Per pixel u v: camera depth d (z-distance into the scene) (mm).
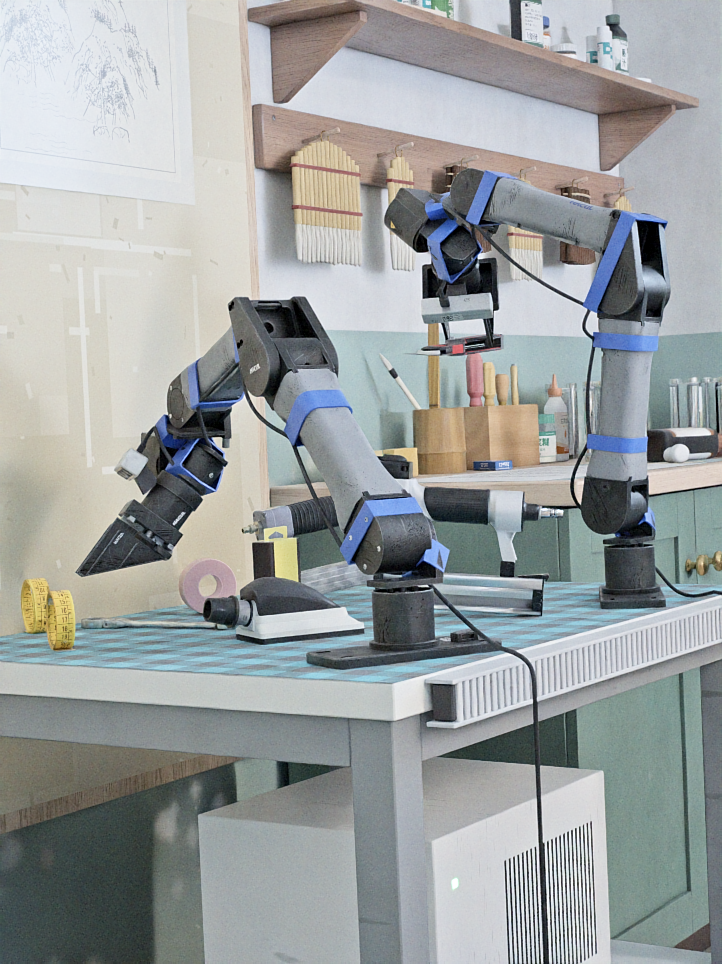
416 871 1664
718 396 3651
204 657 1853
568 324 3792
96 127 2456
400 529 1776
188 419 2144
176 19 2607
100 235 2463
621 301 2150
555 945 2127
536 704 1706
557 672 1810
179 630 2102
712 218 3906
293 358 1930
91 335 2444
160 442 2166
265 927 2040
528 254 3498
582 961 2183
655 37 3953
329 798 2144
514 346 3585
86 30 2442
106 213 2474
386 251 3190
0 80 2303
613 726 2720
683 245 3945
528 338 3636
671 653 2038
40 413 2357
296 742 1695
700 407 3836
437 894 1914
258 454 2761
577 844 2177
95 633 2109
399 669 1705
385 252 3187
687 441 3204
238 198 2729
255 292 2763
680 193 3942
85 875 2498
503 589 2086
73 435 2410
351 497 1805
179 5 2613
